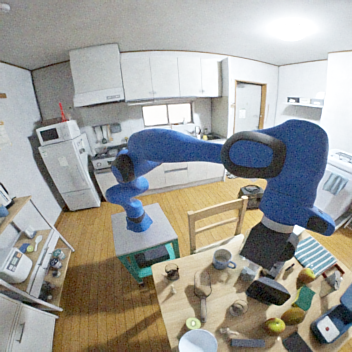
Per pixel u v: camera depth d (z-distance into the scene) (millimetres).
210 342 295
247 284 497
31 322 453
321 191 1422
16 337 299
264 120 2749
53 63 1384
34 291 620
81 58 1275
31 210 1305
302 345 214
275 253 182
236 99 2500
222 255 632
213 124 2454
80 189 1856
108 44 1274
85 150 1944
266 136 204
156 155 368
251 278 481
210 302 450
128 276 1135
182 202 2126
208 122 2489
